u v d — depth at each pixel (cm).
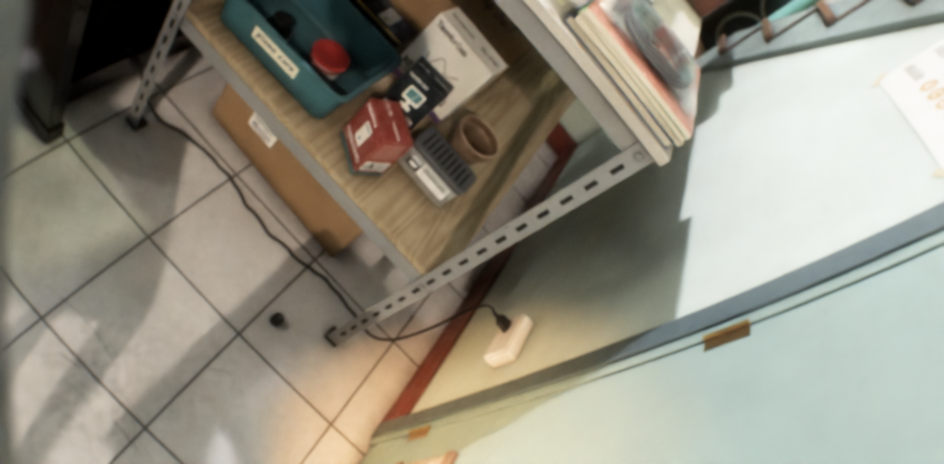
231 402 116.5
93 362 101.3
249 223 138.6
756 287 72.1
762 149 105.4
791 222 78.8
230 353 121.3
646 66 73.9
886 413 42.5
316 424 126.9
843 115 89.7
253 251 136.0
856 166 75.5
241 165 144.1
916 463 36.5
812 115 99.3
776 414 53.3
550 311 121.6
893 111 77.4
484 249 99.7
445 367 140.3
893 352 46.8
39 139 111.0
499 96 155.4
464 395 118.1
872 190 68.3
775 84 126.5
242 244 134.9
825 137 89.2
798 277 66.5
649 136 74.1
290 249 143.2
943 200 55.3
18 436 86.4
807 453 46.4
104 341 104.5
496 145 126.1
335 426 129.7
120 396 102.1
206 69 149.4
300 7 118.7
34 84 100.8
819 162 84.9
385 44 117.4
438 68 123.5
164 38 105.7
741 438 54.6
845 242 65.3
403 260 110.9
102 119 123.2
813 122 96.8
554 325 114.3
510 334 117.4
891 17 97.4
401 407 136.2
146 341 110.2
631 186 148.1
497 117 149.9
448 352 147.0
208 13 102.0
